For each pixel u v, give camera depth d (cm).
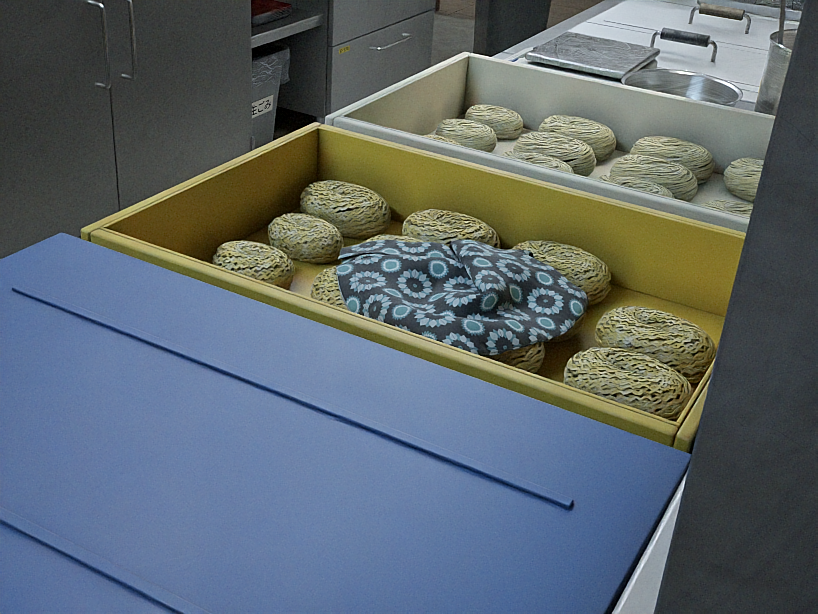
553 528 63.0
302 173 123.6
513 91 154.4
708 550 20.9
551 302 99.1
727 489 20.1
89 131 263.1
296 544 60.3
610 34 212.3
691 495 20.5
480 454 69.0
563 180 115.2
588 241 112.2
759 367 18.8
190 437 68.6
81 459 65.9
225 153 315.8
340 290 99.0
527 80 152.7
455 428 71.4
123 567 57.9
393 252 104.3
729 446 19.7
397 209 122.9
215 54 298.2
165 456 66.7
